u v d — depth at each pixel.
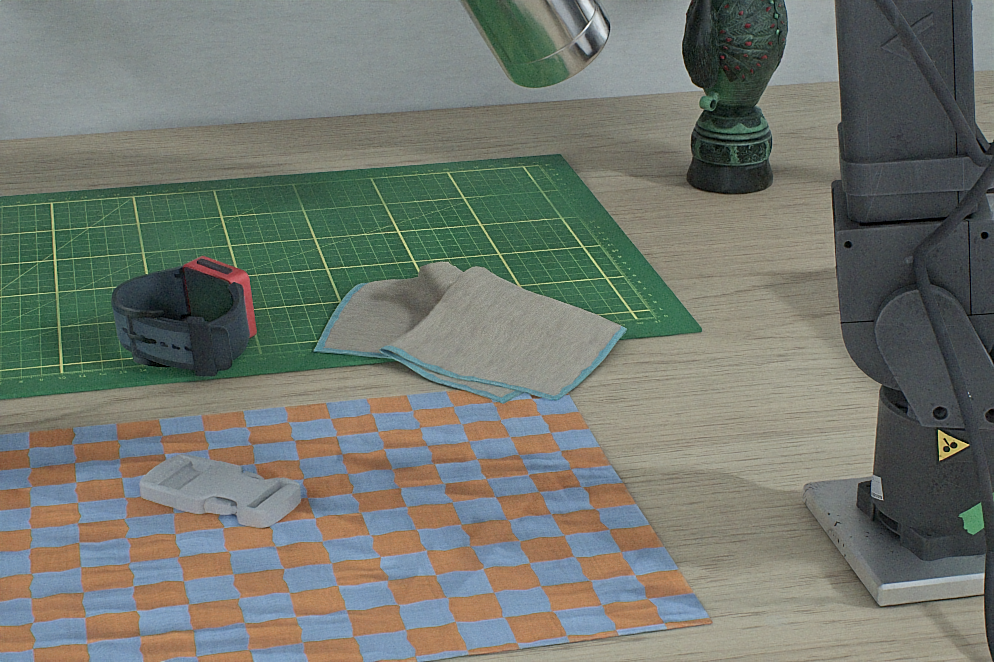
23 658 0.762
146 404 0.972
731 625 0.784
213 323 0.983
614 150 1.333
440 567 0.824
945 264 0.761
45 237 1.178
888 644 0.771
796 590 0.808
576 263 1.135
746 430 0.943
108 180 1.281
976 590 0.800
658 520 0.863
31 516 0.866
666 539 0.847
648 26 1.457
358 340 1.033
